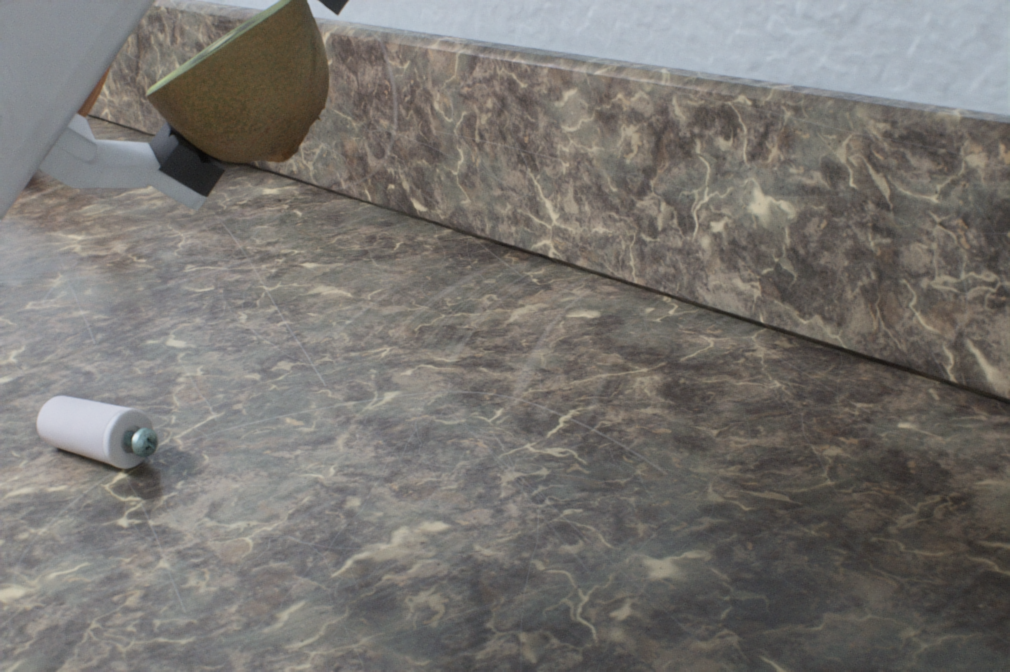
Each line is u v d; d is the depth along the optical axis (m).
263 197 0.749
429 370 0.504
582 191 0.581
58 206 0.754
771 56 0.504
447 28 0.651
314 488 0.420
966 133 0.429
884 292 0.472
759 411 0.455
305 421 0.467
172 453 0.448
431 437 0.449
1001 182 0.424
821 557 0.366
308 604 0.358
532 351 0.516
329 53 0.705
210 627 0.350
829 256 0.486
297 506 0.409
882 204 0.462
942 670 0.317
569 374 0.493
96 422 0.434
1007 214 0.426
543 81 0.580
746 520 0.387
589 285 0.583
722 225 0.523
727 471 0.416
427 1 0.657
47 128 0.322
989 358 0.446
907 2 0.452
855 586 0.352
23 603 0.366
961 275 0.445
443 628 0.344
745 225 0.513
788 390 0.469
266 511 0.407
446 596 0.358
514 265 0.614
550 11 0.591
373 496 0.413
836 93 0.475
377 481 0.422
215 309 0.580
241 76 0.330
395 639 0.340
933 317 0.459
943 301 0.454
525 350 0.517
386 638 0.341
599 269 0.587
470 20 0.636
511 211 0.624
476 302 0.570
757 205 0.506
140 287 0.613
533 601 0.353
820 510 0.390
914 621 0.336
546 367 0.500
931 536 0.373
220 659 0.336
